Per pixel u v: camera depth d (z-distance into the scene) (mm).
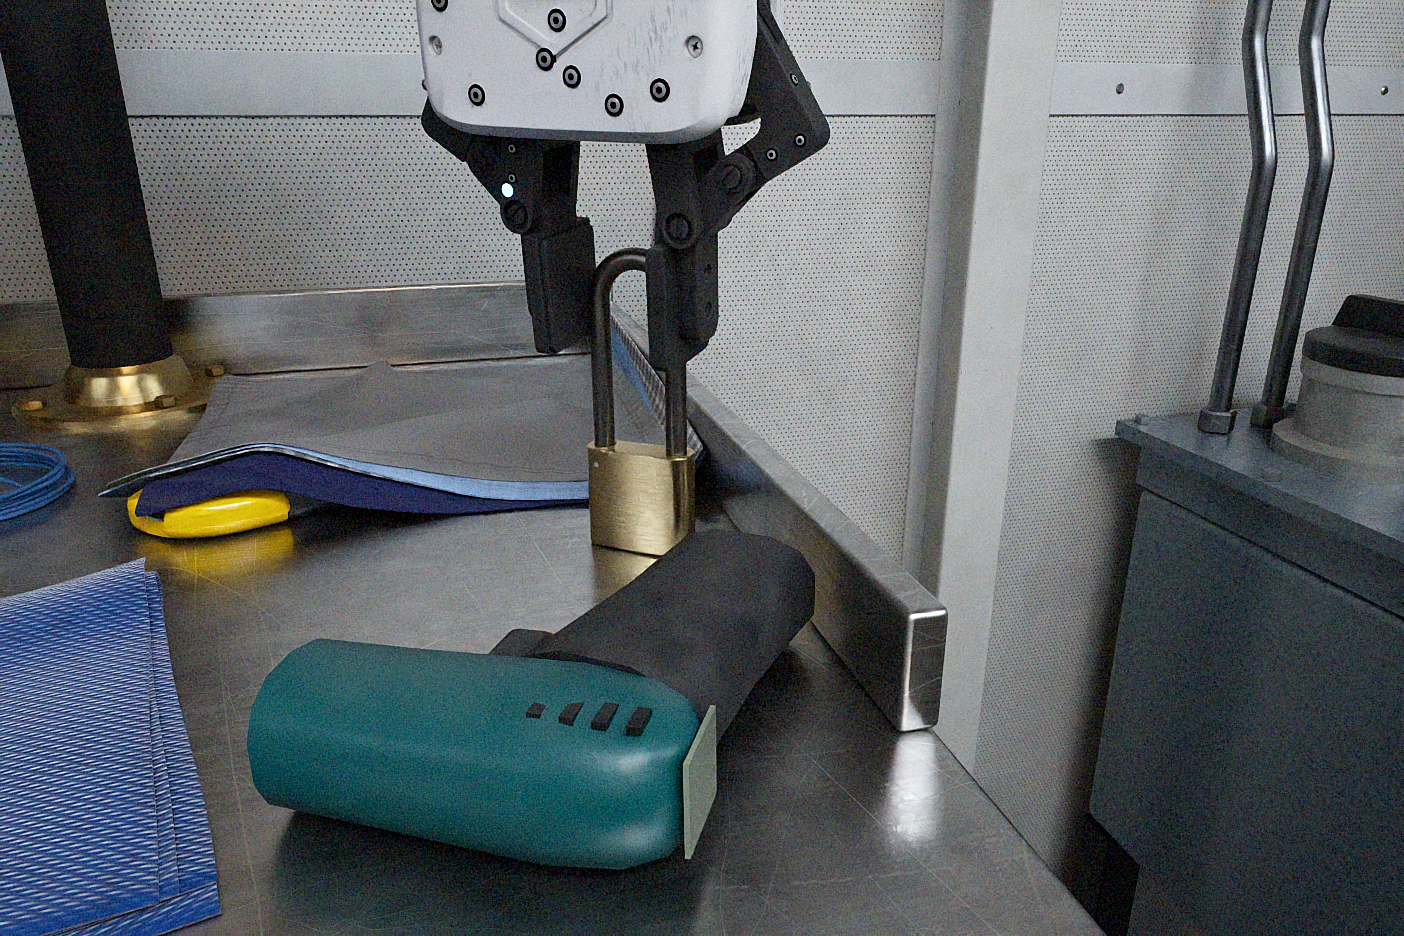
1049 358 786
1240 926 722
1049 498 833
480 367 609
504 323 635
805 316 718
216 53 564
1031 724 915
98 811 211
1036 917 191
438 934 187
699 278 296
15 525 378
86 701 251
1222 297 811
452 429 424
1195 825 758
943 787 228
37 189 491
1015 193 649
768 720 254
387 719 198
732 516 376
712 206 282
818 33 653
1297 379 862
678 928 189
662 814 189
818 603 294
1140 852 825
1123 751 834
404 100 597
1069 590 873
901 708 245
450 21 272
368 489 384
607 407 343
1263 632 676
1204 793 745
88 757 228
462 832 195
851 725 252
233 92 572
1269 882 691
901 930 188
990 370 689
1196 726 747
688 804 189
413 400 508
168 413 514
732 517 376
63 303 511
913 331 746
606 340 335
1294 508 623
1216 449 711
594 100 262
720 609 242
